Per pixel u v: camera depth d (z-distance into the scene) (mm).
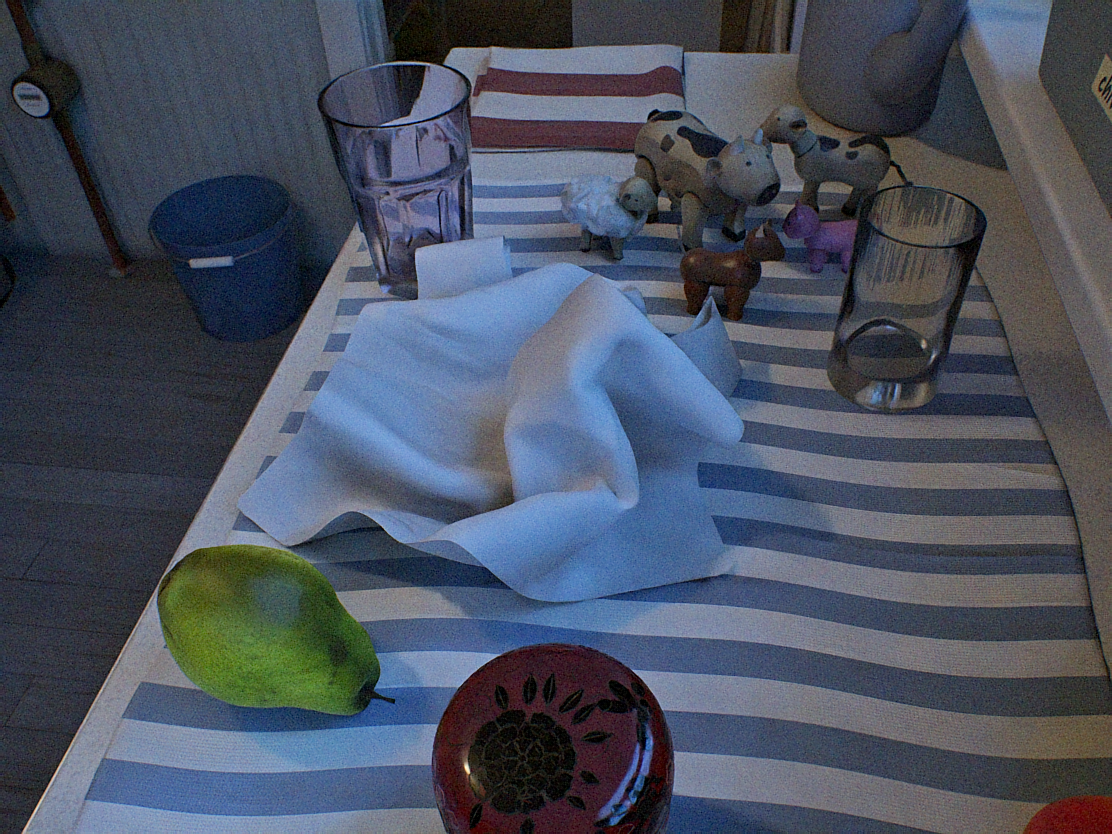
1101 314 379
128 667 419
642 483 470
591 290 423
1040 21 589
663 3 2563
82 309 2171
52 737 1394
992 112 537
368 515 412
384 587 444
